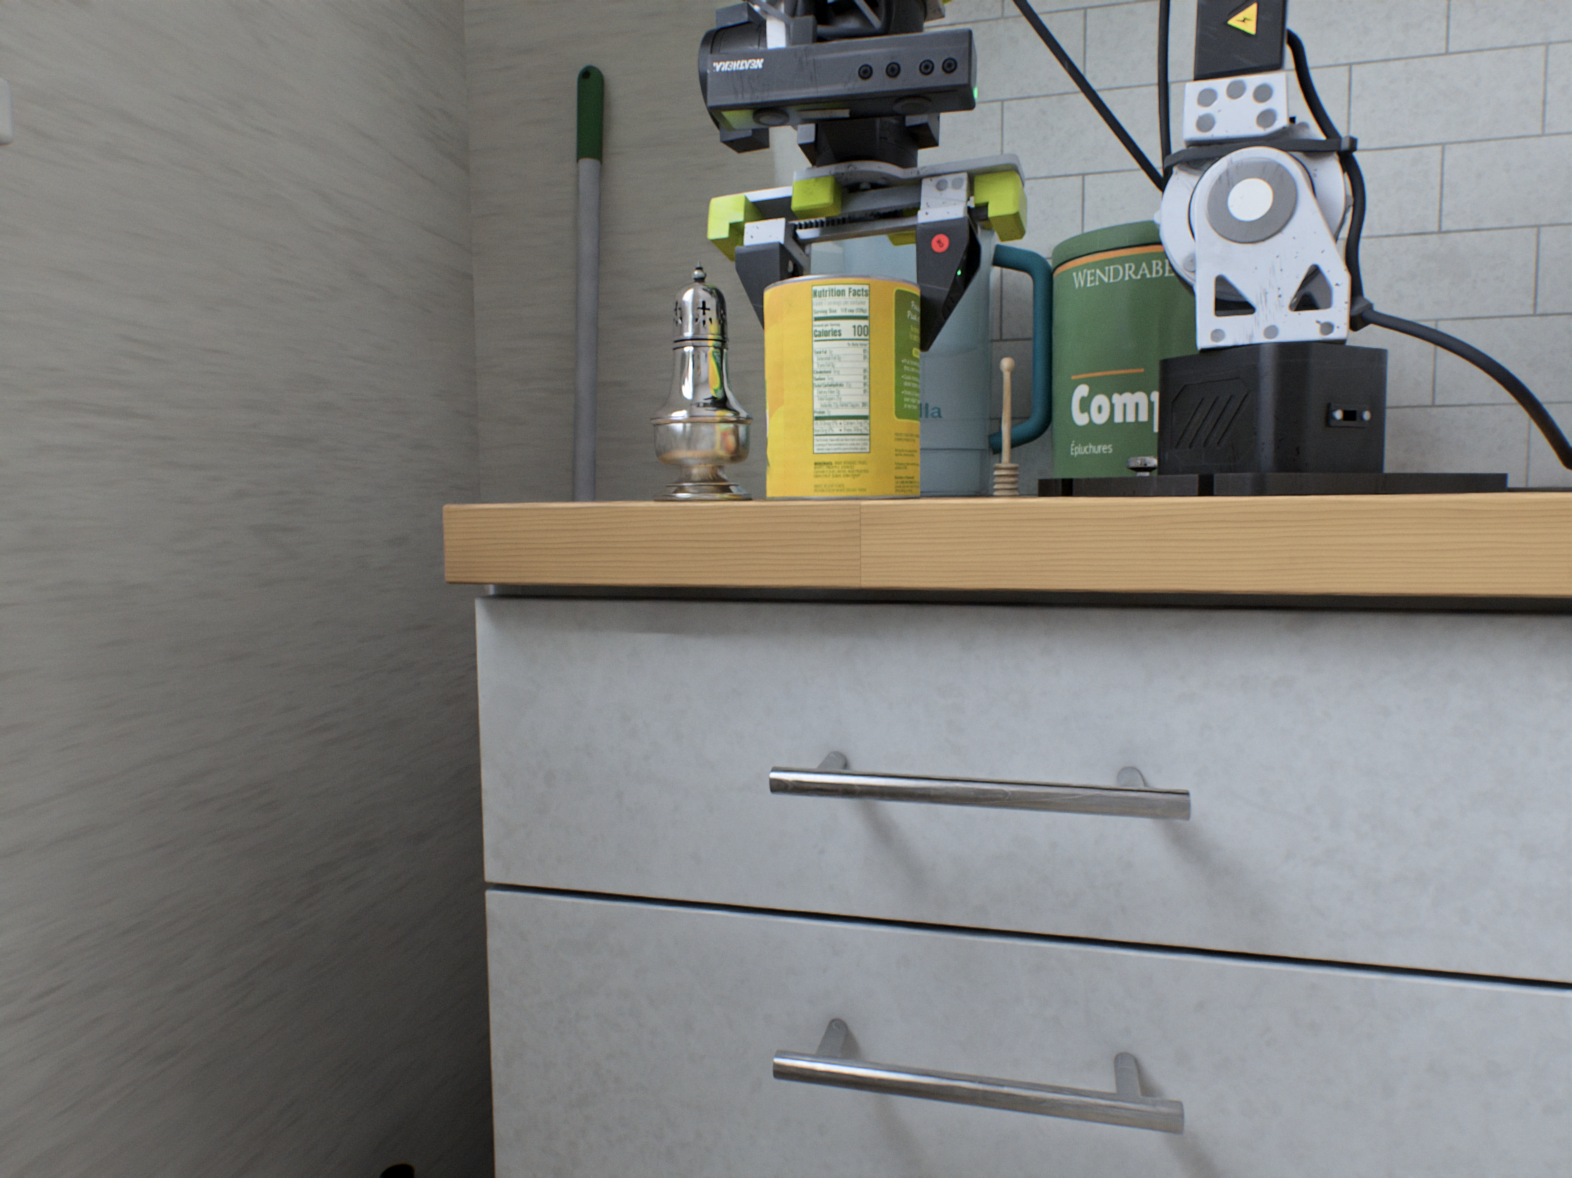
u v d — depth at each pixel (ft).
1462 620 1.355
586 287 3.572
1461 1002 1.391
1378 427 1.581
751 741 1.615
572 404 3.769
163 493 2.521
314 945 3.048
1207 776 1.450
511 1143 1.784
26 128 2.180
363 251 3.229
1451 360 3.029
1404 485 1.491
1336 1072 1.438
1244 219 1.529
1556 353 2.962
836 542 1.482
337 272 3.114
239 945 2.770
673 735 1.648
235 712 2.748
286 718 2.929
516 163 3.748
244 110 2.756
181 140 2.561
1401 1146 1.425
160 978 2.527
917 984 1.580
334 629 3.118
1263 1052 1.461
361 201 3.217
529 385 3.805
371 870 3.297
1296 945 1.438
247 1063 2.801
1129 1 3.168
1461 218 2.994
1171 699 1.454
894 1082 1.451
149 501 2.483
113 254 2.382
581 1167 1.753
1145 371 2.579
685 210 3.604
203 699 2.645
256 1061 2.833
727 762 1.628
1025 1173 1.561
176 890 2.570
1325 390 1.517
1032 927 1.528
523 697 1.709
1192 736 1.451
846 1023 1.613
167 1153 2.552
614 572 1.572
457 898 3.770
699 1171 1.698
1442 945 1.392
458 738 3.765
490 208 3.788
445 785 3.689
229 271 2.712
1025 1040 1.545
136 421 2.445
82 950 2.324
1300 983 1.441
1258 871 1.443
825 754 1.587
